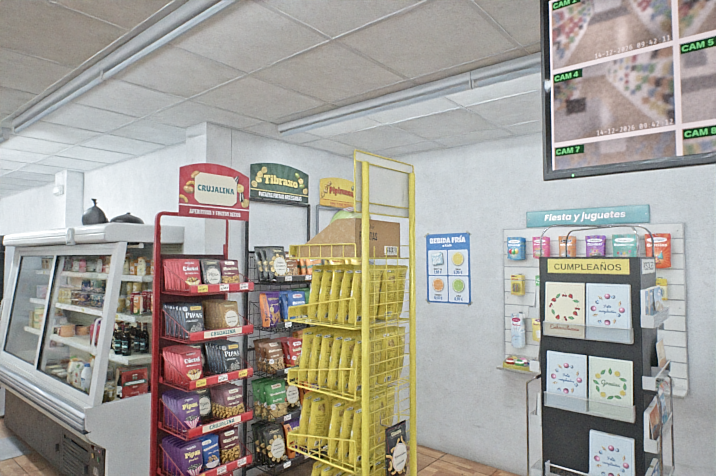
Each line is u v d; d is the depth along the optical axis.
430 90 2.530
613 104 1.480
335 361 1.615
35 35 2.003
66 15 1.838
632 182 3.102
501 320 3.650
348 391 1.624
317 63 2.294
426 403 4.057
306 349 1.709
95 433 2.945
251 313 3.513
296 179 3.834
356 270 1.570
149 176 4.230
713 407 2.784
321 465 1.674
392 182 1.706
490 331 3.705
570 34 1.573
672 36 1.384
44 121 3.272
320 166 4.126
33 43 2.079
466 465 3.682
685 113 1.357
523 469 3.497
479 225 3.798
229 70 2.383
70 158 4.489
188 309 2.613
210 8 1.651
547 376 1.543
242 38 2.032
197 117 3.181
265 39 2.041
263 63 2.295
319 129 3.479
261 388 3.356
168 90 2.666
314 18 1.862
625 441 1.395
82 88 2.425
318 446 1.698
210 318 2.872
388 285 1.684
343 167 4.361
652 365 1.519
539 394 1.571
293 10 1.801
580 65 1.548
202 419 2.726
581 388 1.472
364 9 1.795
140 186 4.338
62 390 3.298
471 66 2.327
